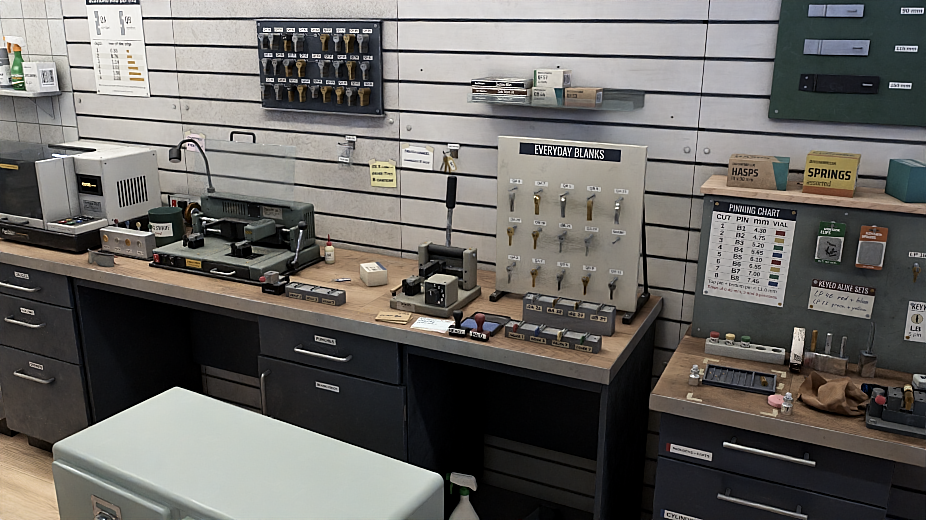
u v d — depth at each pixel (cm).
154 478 178.3
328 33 275.1
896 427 175.3
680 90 230.5
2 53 342.3
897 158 210.7
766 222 210.9
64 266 279.1
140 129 328.7
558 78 234.7
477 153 264.1
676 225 241.1
